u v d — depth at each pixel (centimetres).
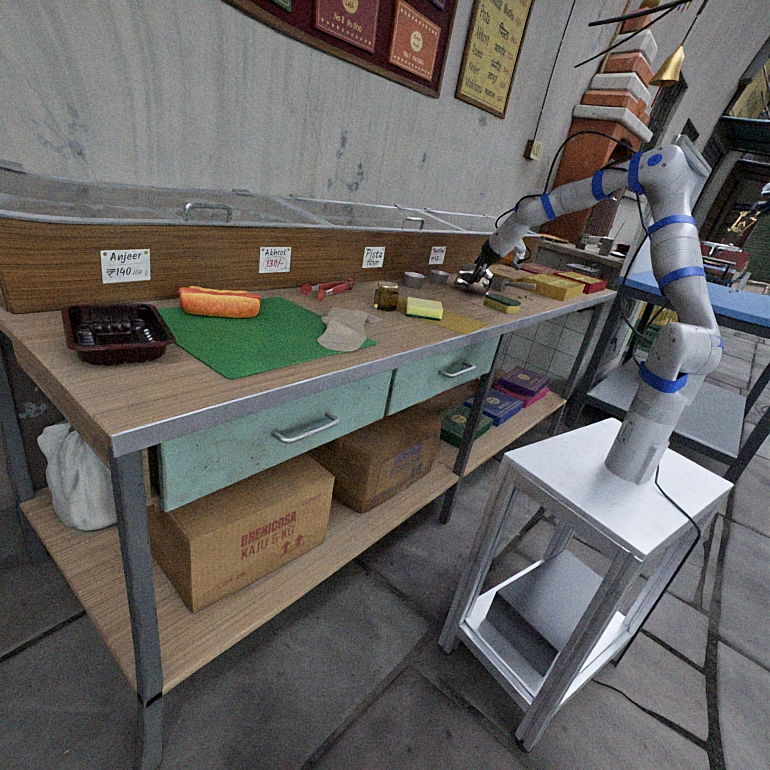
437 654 122.5
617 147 312.6
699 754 114.2
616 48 269.0
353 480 129.1
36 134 94.8
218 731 96.6
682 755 112.7
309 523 111.5
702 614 151.1
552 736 108.1
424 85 168.2
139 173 110.1
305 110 137.3
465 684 116.1
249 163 131.1
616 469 95.6
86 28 95.8
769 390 401.9
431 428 143.0
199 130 116.5
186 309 87.0
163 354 70.0
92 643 108.1
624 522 81.6
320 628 123.0
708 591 161.5
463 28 173.2
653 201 101.5
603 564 164.5
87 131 99.6
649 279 236.7
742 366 463.6
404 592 138.9
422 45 157.8
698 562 174.2
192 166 119.1
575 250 262.2
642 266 256.4
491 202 242.4
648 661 130.9
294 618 124.3
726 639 144.9
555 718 111.8
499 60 196.2
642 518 83.6
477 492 190.1
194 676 105.4
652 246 93.8
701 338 81.8
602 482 92.4
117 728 95.4
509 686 104.0
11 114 92.3
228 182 128.7
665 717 118.7
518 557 160.8
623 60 263.7
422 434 139.5
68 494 104.0
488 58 190.1
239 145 126.5
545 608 110.6
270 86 125.7
